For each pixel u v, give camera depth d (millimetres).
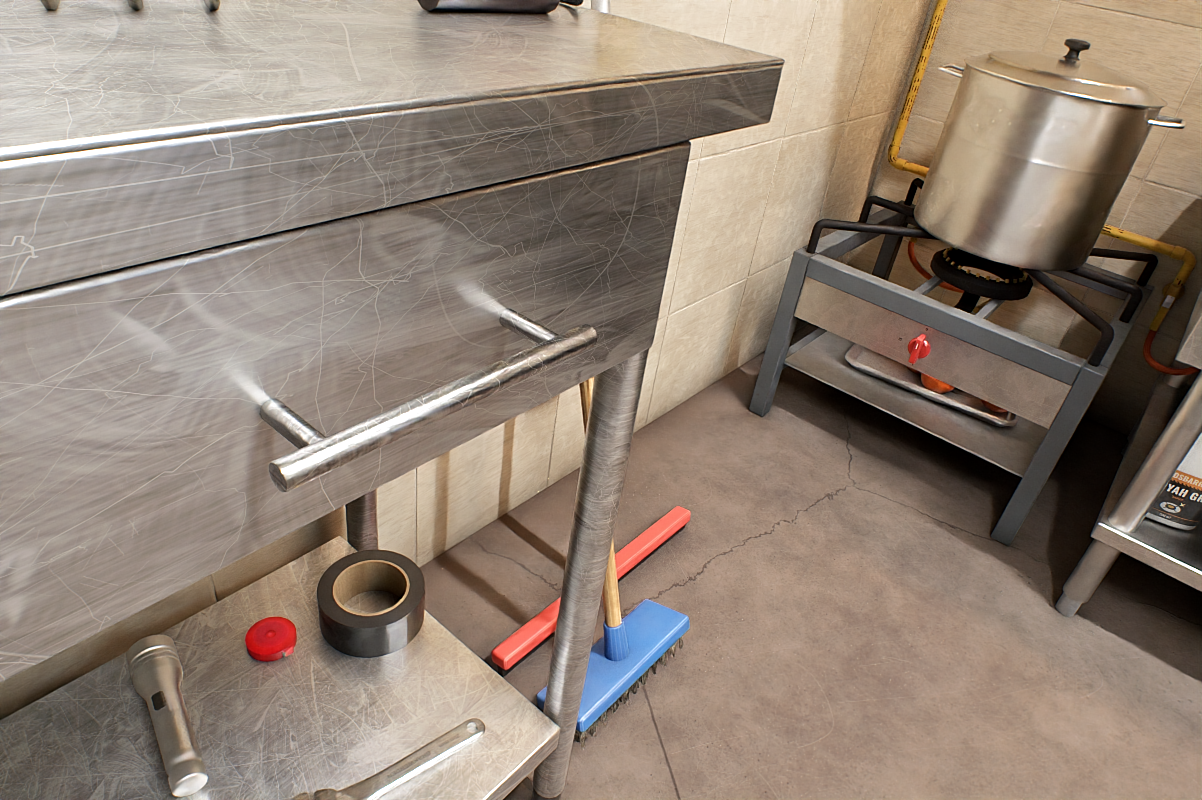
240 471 306
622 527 1362
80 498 259
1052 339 1896
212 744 737
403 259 323
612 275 451
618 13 1011
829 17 1458
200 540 306
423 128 294
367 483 367
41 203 207
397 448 373
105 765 706
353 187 282
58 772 694
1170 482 1202
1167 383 1668
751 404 1722
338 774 730
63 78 252
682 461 1545
